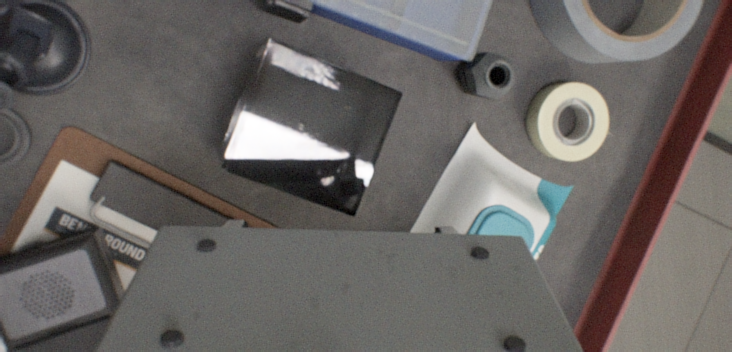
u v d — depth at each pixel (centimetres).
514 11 46.9
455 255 23.0
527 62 47.6
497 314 19.8
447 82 46.3
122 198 41.3
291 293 20.2
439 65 46.0
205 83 42.4
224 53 42.4
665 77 50.6
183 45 41.8
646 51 44.8
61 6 39.3
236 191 43.7
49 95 40.2
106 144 41.2
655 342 150.0
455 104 46.7
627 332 147.8
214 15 42.0
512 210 44.2
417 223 47.0
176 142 42.4
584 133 47.5
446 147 46.9
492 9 46.5
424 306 20.0
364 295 20.4
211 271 21.1
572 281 50.7
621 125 50.1
